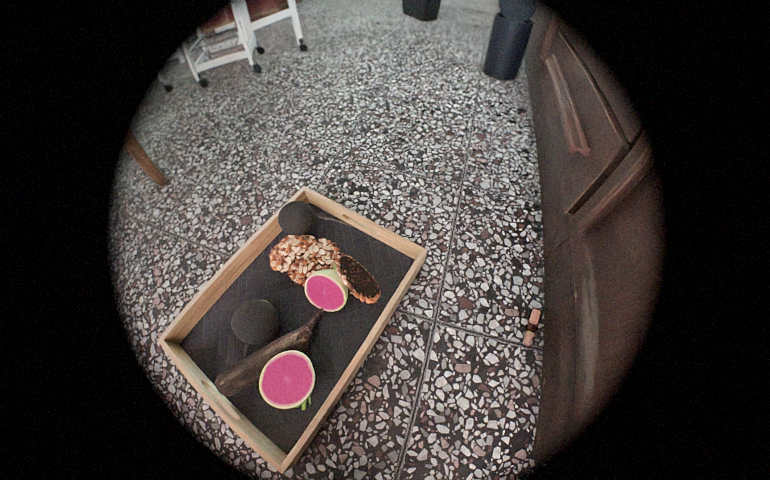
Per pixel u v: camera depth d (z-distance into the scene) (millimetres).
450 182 705
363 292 450
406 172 729
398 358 464
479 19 1603
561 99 494
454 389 432
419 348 473
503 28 877
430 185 700
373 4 1835
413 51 1220
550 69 584
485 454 371
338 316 496
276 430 386
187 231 628
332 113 903
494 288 535
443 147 788
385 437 392
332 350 462
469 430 394
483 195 677
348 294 521
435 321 500
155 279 551
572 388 335
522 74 1092
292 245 536
